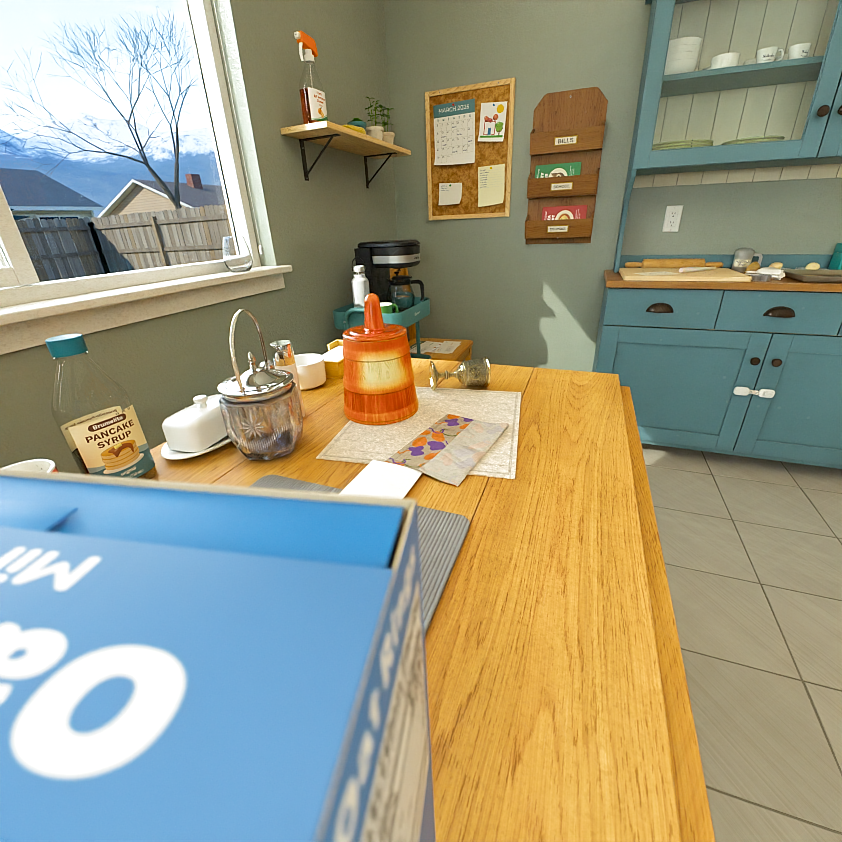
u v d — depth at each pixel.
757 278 1.551
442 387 0.937
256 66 1.302
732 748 0.889
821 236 1.722
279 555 0.084
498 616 0.386
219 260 1.412
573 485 0.571
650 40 1.459
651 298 1.692
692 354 1.729
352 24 1.742
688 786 0.284
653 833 0.242
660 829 0.243
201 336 1.247
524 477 0.595
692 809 0.273
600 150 1.876
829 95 1.329
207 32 1.205
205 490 0.106
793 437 1.717
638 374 1.845
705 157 1.518
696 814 0.270
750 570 1.339
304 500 0.101
